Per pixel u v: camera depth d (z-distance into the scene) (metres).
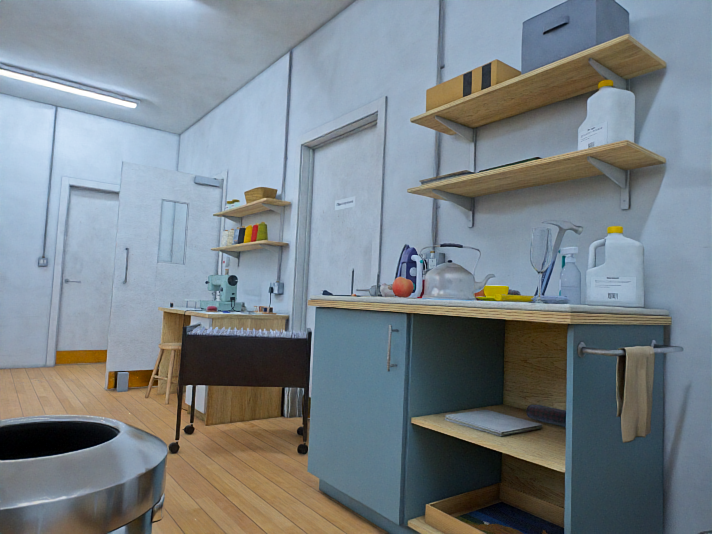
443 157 2.571
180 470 2.464
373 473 1.889
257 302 4.192
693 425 1.589
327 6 3.417
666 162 1.713
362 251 3.227
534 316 1.355
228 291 3.868
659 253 1.709
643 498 1.529
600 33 1.672
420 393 1.825
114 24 3.773
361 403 1.980
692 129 1.656
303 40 3.884
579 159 1.698
